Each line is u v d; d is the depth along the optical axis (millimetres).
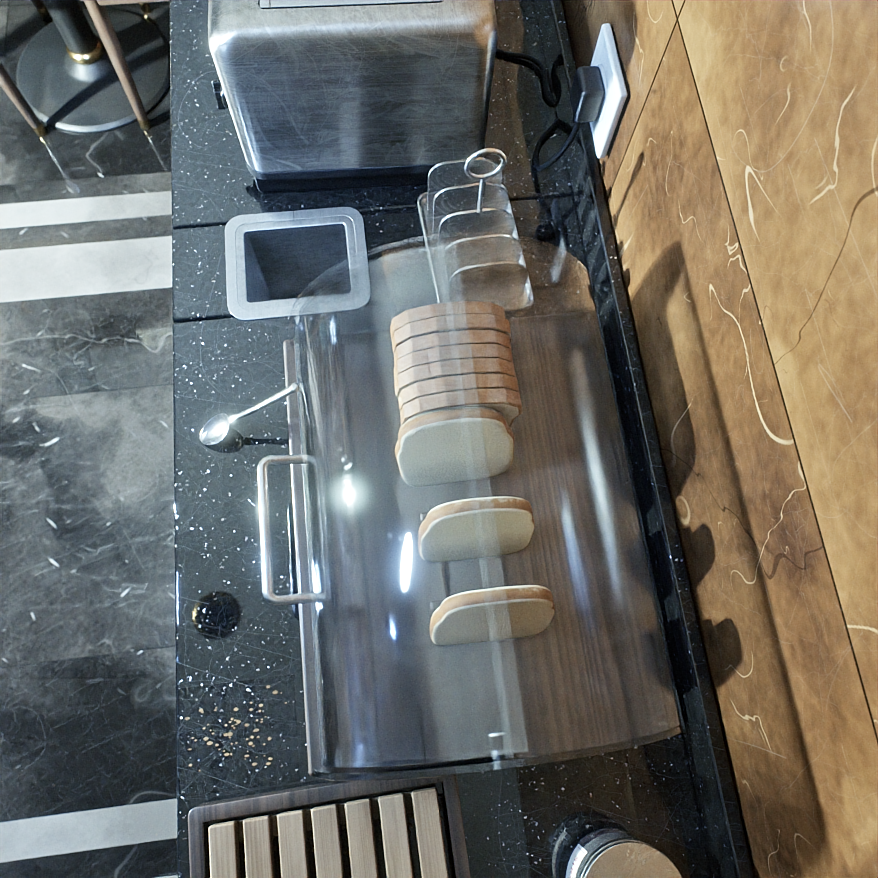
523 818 625
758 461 495
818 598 440
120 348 1762
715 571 582
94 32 2014
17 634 1554
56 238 1848
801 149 411
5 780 1468
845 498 403
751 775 556
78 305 1793
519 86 863
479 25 630
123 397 1724
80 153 1927
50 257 1831
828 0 374
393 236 795
